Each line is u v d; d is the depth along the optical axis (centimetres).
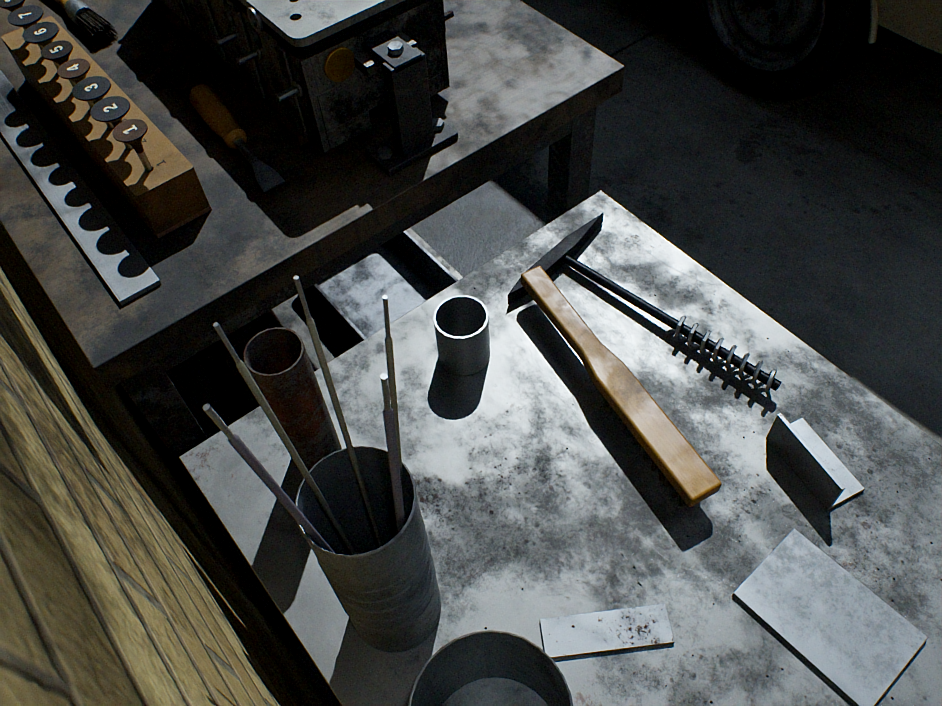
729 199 201.2
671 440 67.7
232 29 83.8
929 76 226.0
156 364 76.8
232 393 142.0
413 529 48.7
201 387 143.3
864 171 205.0
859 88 224.3
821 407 73.3
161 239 78.3
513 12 98.4
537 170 210.5
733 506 68.1
